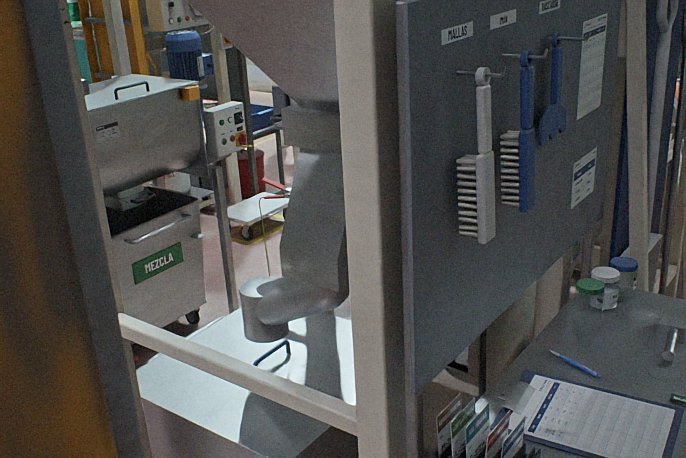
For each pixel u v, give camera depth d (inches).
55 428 5.46
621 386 61.41
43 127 4.94
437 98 44.53
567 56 60.12
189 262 138.77
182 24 168.53
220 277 166.36
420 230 45.91
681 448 54.08
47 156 5.00
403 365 52.28
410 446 52.61
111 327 6.83
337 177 68.92
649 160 81.25
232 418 75.50
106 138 117.13
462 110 47.37
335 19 43.01
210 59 138.15
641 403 58.92
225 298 156.85
